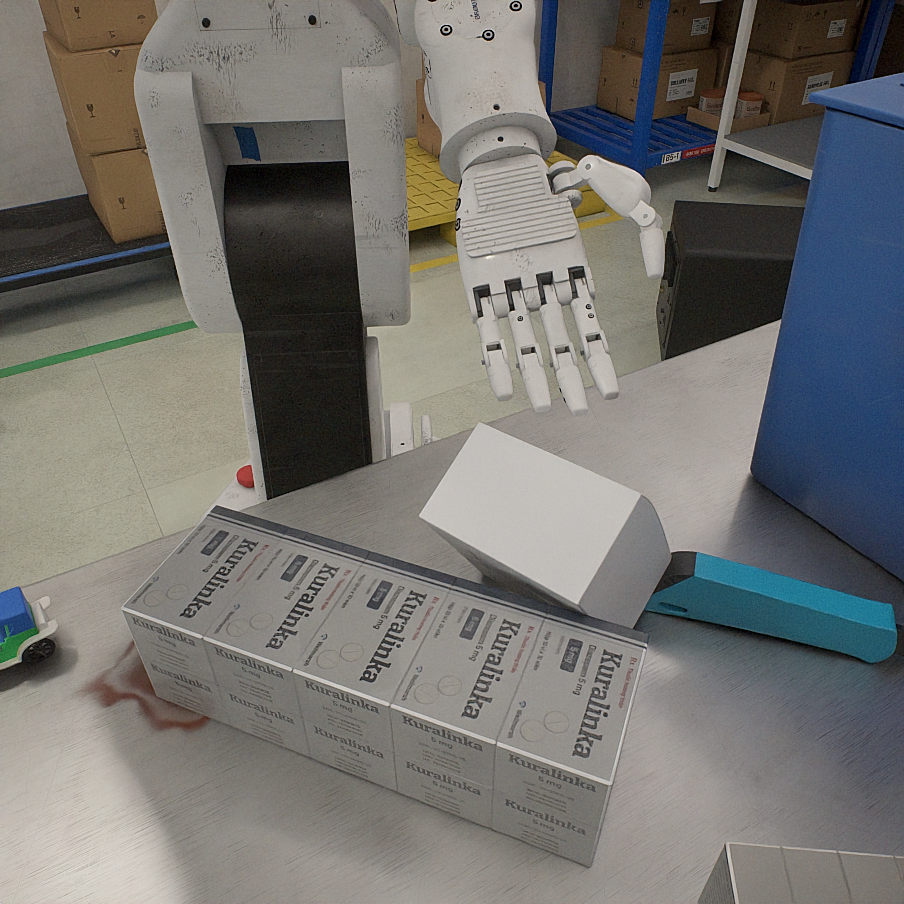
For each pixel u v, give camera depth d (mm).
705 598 458
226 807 384
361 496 564
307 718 379
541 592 406
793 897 296
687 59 3358
